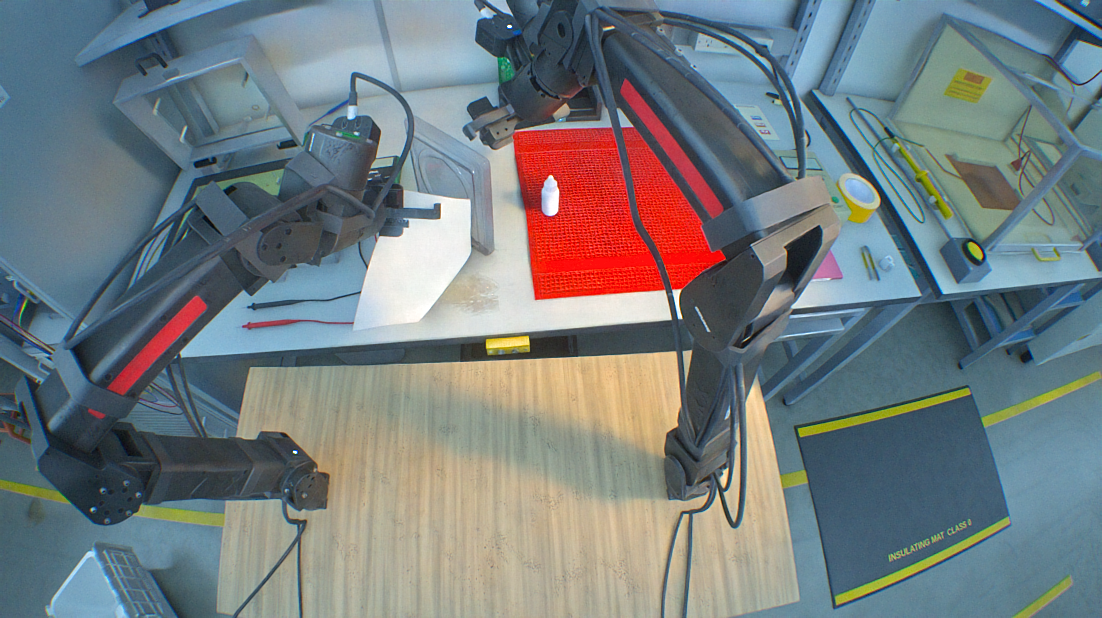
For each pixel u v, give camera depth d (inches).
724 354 12.82
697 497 23.33
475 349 68.42
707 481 21.01
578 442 25.15
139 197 34.87
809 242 11.67
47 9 19.43
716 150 10.70
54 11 20.20
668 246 33.19
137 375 10.28
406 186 36.97
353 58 40.81
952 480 54.11
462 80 45.00
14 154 19.52
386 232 19.85
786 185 10.00
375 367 27.60
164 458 12.57
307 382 27.09
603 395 26.52
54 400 8.41
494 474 24.31
